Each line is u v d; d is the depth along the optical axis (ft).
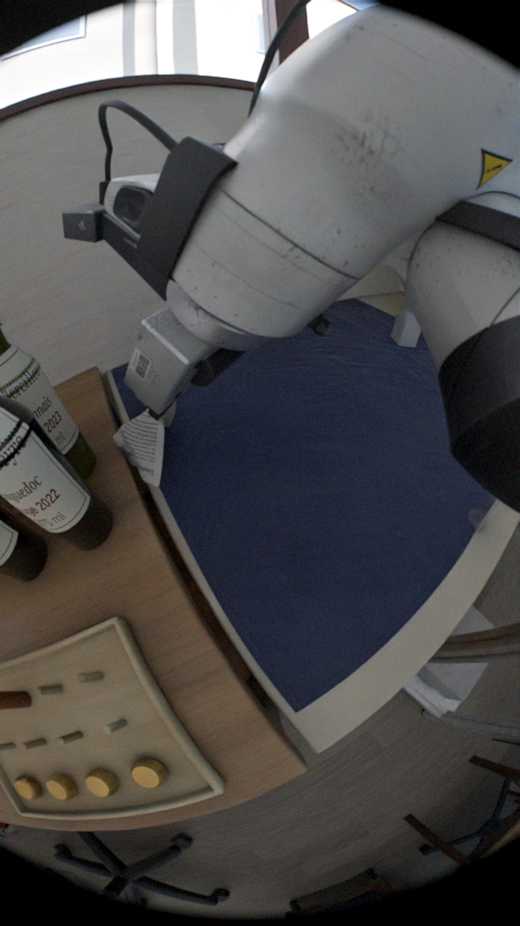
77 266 1.020
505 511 0.823
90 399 1.244
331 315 1.920
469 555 0.738
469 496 0.886
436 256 0.230
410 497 0.908
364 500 0.913
